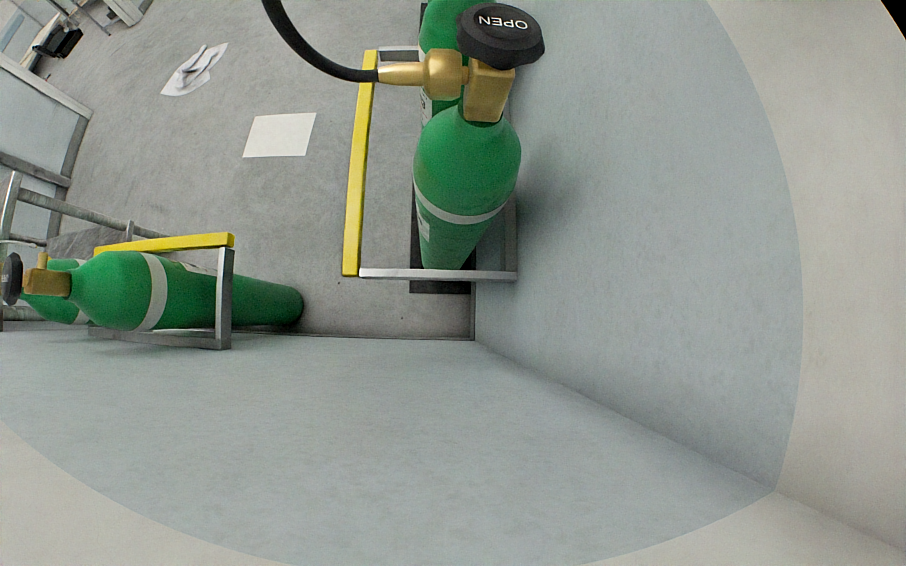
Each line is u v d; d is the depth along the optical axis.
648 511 0.094
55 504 0.051
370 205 1.166
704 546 0.063
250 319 0.801
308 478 0.132
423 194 0.412
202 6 1.210
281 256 1.160
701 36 0.099
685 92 0.131
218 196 1.168
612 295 0.249
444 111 0.331
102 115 1.188
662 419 0.172
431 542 0.092
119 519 0.065
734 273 0.119
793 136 0.066
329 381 0.355
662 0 0.115
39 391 0.140
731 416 0.113
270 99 1.180
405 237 1.162
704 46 0.100
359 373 0.416
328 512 0.106
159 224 1.165
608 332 0.254
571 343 0.331
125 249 0.563
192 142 1.176
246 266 1.159
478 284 1.002
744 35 0.069
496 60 0.174
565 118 0.319
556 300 0.378
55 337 0.430
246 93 1.182
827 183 0.054
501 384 0.362
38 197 0.442
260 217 1.165
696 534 0.071
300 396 0.280
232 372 0.359
